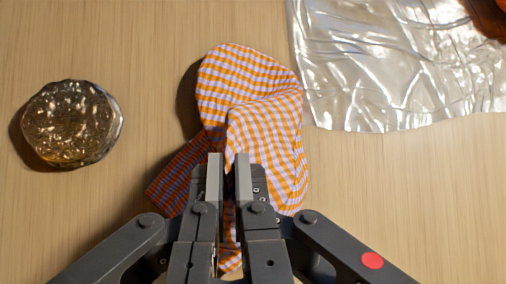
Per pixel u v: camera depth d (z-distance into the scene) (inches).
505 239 10.75
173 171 10.14
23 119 9.70
